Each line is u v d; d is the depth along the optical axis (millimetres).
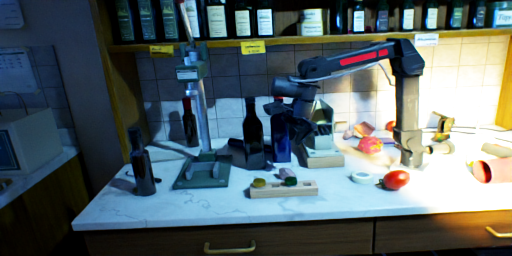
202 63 976
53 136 1256
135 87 1265
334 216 817
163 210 847
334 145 1123
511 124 1322
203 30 1093
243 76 1323
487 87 1365
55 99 1336
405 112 940
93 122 1381
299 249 864
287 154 1107
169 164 1148
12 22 1233
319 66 879
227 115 1375
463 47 1308
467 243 874
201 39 1088
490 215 846
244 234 844
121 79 1136
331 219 836
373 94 1362
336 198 871
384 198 859
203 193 930
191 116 1269
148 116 1367
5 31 1252
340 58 879
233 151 1248
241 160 1158
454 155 1114
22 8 1227
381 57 885
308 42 1058
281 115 1070
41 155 1178
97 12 997
